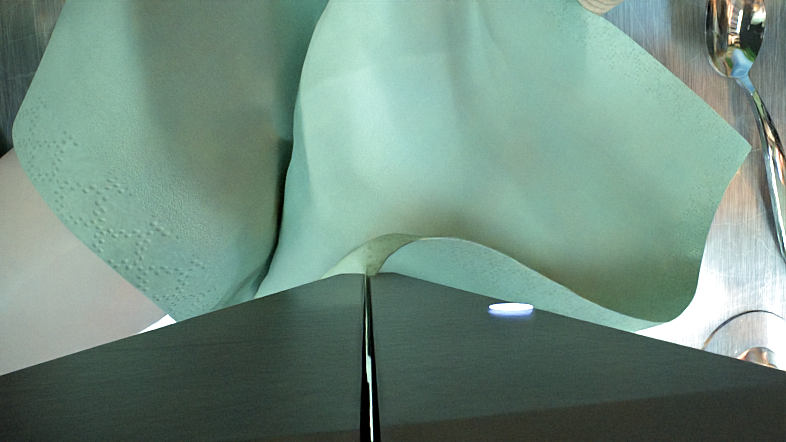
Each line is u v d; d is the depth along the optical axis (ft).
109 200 0.364
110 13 0.361
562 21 0.661
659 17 0.709
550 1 0.653
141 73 0.369
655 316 0.595
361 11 0.434
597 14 0.672
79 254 0.371
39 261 0.361
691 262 0.708
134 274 0.382
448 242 0.399
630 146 0.718
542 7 0.651
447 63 0.517
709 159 0.761
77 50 0.364
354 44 0.438
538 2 0.649
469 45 0.584
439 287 0.261
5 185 0.362
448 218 0.528
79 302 0.382
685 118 0.738
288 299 0.214
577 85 0.681
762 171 0.801
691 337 0.804
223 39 0.427
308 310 0.184
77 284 0.376
